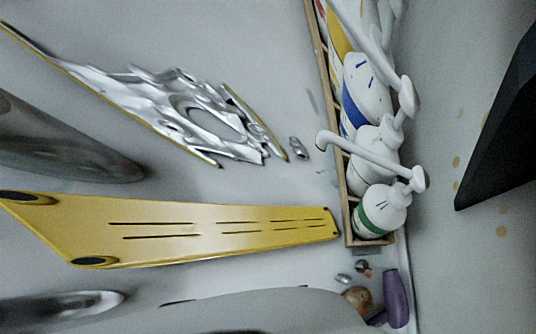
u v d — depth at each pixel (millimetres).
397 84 179
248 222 242
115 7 236
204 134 240
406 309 383
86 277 191
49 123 165
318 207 291
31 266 183
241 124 264
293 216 261
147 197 212
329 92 344
